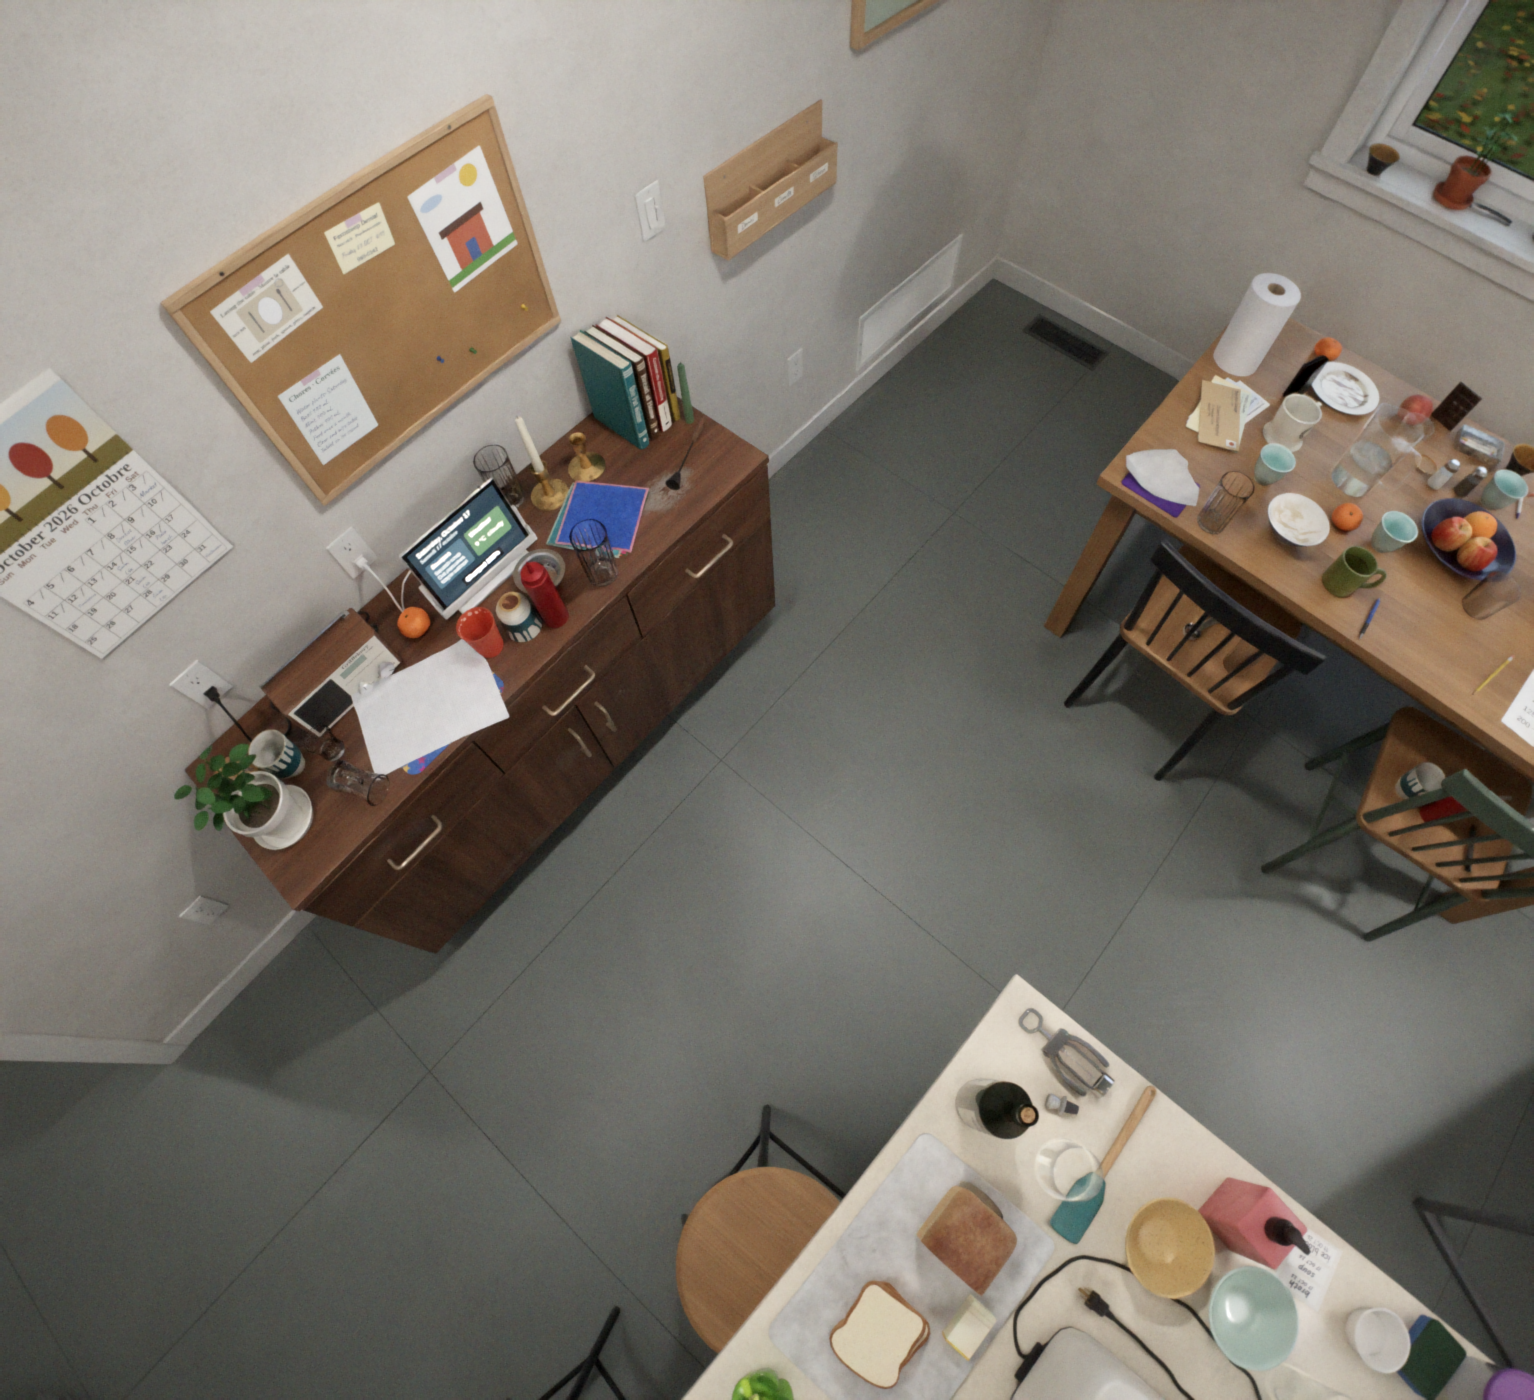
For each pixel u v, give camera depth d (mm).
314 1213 1970
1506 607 1736
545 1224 1956
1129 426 2926
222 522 1351
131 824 1570
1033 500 2797
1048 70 2487
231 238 1083
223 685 1555
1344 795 2336
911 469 2863
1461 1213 1731
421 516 1724
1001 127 2566
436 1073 2109
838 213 2197
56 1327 1858
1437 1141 1947
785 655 2580
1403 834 1828
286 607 1577
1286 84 2068
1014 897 2256
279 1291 1895
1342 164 2106
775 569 2709
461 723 1615
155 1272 1912
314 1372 1822
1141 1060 2068
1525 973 2104
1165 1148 1185
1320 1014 2091
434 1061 2121
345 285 1253
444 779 1630
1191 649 2042
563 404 1855
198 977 2029
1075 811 2349
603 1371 1641
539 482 1777
